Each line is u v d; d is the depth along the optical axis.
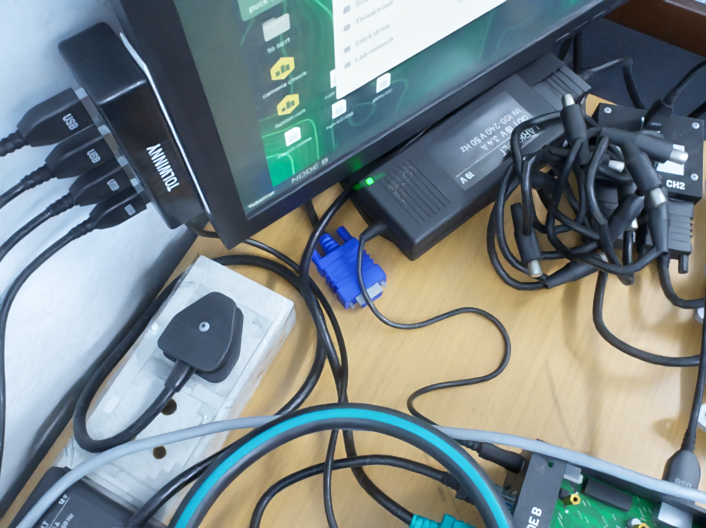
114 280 0.398
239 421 0.332
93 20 0.284
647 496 0.330
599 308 0.401
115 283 0.401
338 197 0.427
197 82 0.253
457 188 0.402
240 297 0.385
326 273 0.415
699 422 0.370
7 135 0.269
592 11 0.429
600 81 1.031
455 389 0.400
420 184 0.403
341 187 0.455
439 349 0.410
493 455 0.333
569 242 0.439
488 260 0.434
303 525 0.370
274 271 0.425
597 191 0.428
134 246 0.402
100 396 0.398
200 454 0.351
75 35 0.244
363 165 0.399
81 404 0.360
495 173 0.407
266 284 0.427
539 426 0.392
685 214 0.422
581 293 0.425
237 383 0.365
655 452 0.386
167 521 0.351
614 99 1.048
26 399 0.369
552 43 0.430
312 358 0.407
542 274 0.399
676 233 0.417
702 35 0.506
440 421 0.393
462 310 0.416
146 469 0.347
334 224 0.444
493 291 0.425
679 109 1.001
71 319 0.374
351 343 0.411
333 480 0.379
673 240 0.415
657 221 0.355
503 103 0.427
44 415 0.394
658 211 0.356
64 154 0.262
